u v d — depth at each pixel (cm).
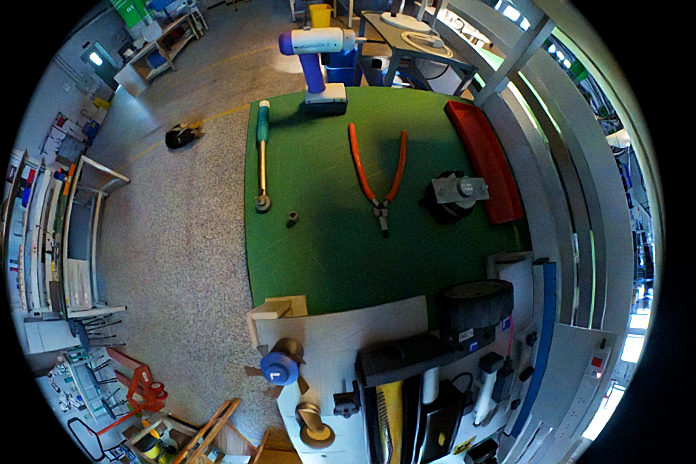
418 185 35.6
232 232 113.1
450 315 19.6
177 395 89.7
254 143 37.2
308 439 13.7
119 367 86.4
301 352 20.8
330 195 35.2
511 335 19.9
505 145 35.3
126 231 113.2
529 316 21.9
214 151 123.0
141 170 123.2
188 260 110.0
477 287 21.6
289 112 38.5
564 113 14.6
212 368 97.6
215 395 93.2
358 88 40.0
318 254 33.5
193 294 106.3
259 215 34.6
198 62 152.3
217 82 138.8
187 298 105.7
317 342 22.3
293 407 20.4
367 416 19.1
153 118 135.6
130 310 101.3
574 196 16.5
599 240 12.6
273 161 36.4
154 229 113.5
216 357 99.4
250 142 37.3
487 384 17.6
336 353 22.1
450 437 14.4
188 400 89.8
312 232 34.1
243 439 64.2
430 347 18.3
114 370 78.6
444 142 37.5
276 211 34.7
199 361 98.0
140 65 108.2
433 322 31.4
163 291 105.9
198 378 95.2
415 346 19.7
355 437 19.2
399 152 36.8
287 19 167.9
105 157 132.2
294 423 19.8
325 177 35.8
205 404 90.6
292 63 140.0
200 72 145.8
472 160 35.7
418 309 22.9
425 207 34.9
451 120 38.8
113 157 130.2
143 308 102.6
